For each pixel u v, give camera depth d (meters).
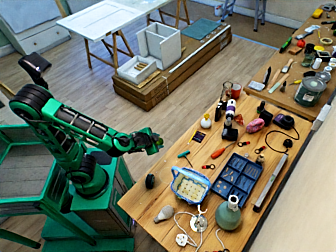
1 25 3.285
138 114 2.694
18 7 3.154
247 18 4.095
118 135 0.842
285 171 1.308
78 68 3.349
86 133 0.791
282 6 3.707
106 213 1.245
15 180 1.244
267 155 1.381
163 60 2.705
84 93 2.982
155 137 1.042
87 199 1.223
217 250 1.066
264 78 1.731
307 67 1.894
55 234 1.655
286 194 0.849
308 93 1.514
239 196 1.222
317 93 1.503
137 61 2.889
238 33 3.774
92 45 3.749
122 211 1.448
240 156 1.356
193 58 2.990
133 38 3.835
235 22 4.020
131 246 1.677
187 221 1.155
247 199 1.213
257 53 3.381
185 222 1.152
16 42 3.402
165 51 2.657
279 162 1.290
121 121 2.634
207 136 1.493
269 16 3.919
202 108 2.710
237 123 1.554
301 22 3.664
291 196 0.657
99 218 1.304
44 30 3.525
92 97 2.925
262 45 3.512
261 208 1.177
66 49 3.708
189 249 1.074
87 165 1.088
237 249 1.065
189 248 1.077
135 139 0.905
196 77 3.095
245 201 1.207
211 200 1.217
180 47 2.853
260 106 1.570
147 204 1.220
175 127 2.537
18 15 3.180
